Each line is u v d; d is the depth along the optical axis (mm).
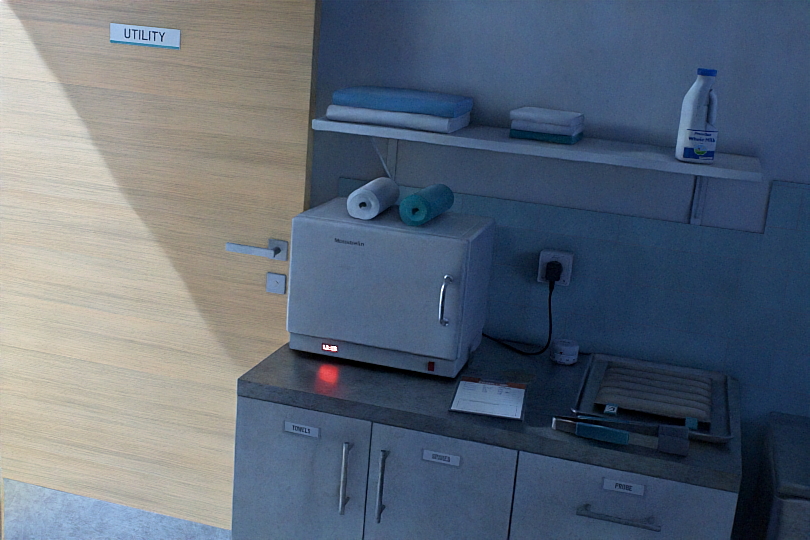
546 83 2570
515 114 2421
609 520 2094
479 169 2666
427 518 2260
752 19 2404
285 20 2563
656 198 2555
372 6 2652
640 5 2467
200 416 2886
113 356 2924
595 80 2534
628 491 2114
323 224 2381
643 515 2117
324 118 2505
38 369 3008
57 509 3100
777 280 2509
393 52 2663
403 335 2384
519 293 2701
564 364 2592
